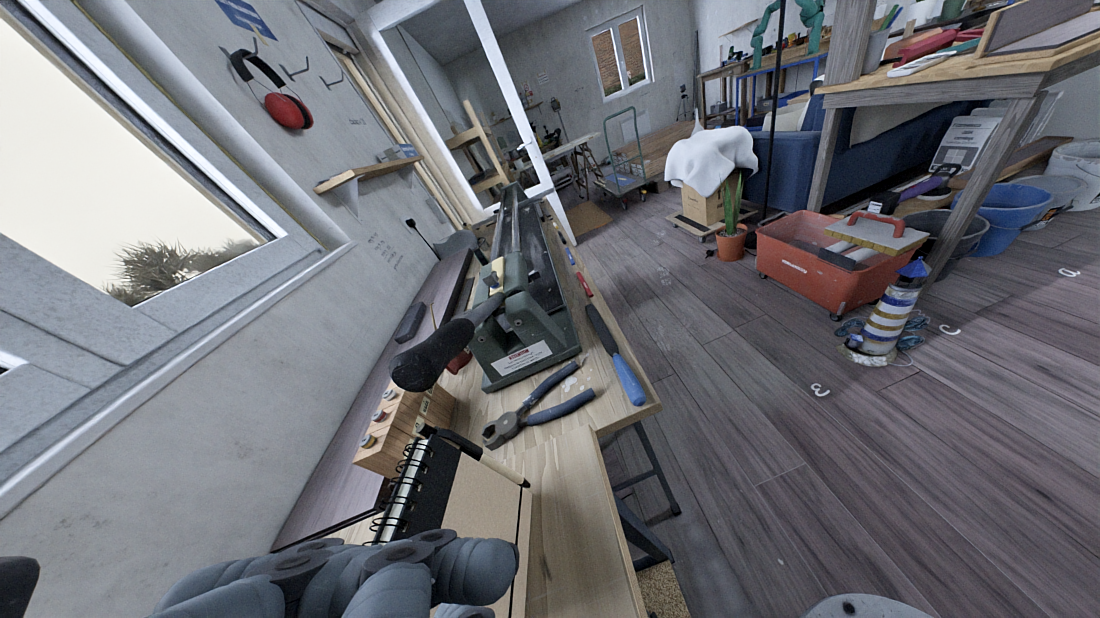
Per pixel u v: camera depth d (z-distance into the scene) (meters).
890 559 0.667
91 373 0.350
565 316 0.586
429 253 1.364
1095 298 0.909
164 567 0.315
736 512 0.847
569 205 4.257
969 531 0.651
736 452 0.971
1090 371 0.778
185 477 0.362
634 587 0.195
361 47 1.733
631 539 0.477
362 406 0.593
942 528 0.672
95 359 0.358
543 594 0.205
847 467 0.831
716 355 1.301
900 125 1.442
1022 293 1.013
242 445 0.435
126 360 0.380
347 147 1.056
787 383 1.087
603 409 0.416
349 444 0.510
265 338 0.532
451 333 0.262
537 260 0.844
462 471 0.186
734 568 0.757
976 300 1.058
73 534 0.266
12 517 0.238
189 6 0.626
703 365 1.285
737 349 1.285
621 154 3.986
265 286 0.646
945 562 0.631
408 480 0.152
